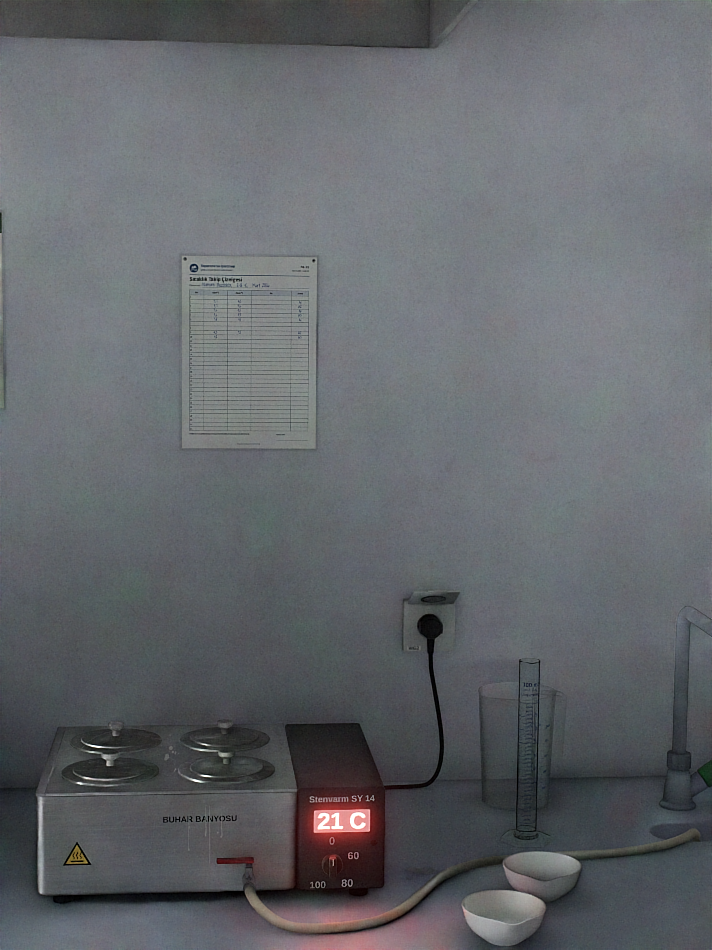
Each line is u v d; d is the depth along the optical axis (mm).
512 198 2467
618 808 2407
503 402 2498
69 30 2367
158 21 2378
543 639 2542
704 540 2551
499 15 2437
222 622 2490
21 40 2373
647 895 2047
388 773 2539
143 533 2464
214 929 1920
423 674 2529
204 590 2482
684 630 2385
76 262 2413
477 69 2442
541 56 2449
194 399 2448
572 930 1928
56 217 2404
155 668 2487
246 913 1972
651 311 2506
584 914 1980
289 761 2114
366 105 2431
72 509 2450
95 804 1971
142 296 2428
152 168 2410
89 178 2403
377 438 2484
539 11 2442
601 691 2560
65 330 2422
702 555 2553
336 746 2190
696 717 2579
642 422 2522
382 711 2528
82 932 1906
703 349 2520
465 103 2445
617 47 2459
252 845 1996
